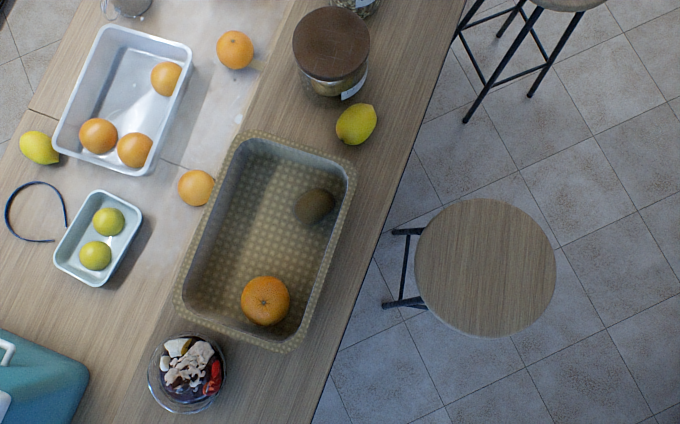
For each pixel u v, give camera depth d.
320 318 0.759
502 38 1.948
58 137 0.987
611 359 1.720
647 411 1.685
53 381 0.791
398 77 0.824
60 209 0.960
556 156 1.855
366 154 0.802
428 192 1.849
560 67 1.917
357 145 0.805
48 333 0.919
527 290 1.057
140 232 0.946
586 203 1.820
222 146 0.971
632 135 1.859
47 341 0.916
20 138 0.939
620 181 1.829
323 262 0.698
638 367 1.712
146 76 1.003
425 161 1.871
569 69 1.914
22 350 0.851
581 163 1.847
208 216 0.716
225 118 0.981
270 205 0.787
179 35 1.017
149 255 0.938
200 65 1.003
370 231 0.780
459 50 1.946
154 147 0.976
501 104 1.900
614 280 1.767
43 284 0.935
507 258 1.071
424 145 1.882
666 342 1.723
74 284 0.933
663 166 1.833
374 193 0.790
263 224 0.782
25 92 1.984
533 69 1.649
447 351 1.745
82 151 0.980
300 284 0.763
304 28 0.703
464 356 1.740
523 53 1.933
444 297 1.061
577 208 1.818
